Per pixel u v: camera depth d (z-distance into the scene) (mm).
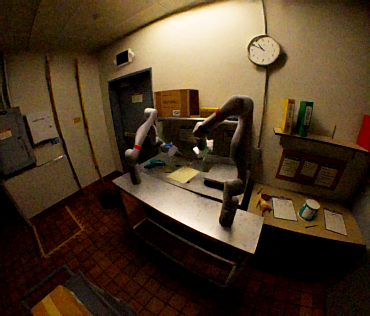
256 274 1076
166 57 1427
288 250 1237
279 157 1233
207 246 1502
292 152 1129
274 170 1309
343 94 679
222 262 1281
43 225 1613
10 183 1264
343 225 689
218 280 1093
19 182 1389
